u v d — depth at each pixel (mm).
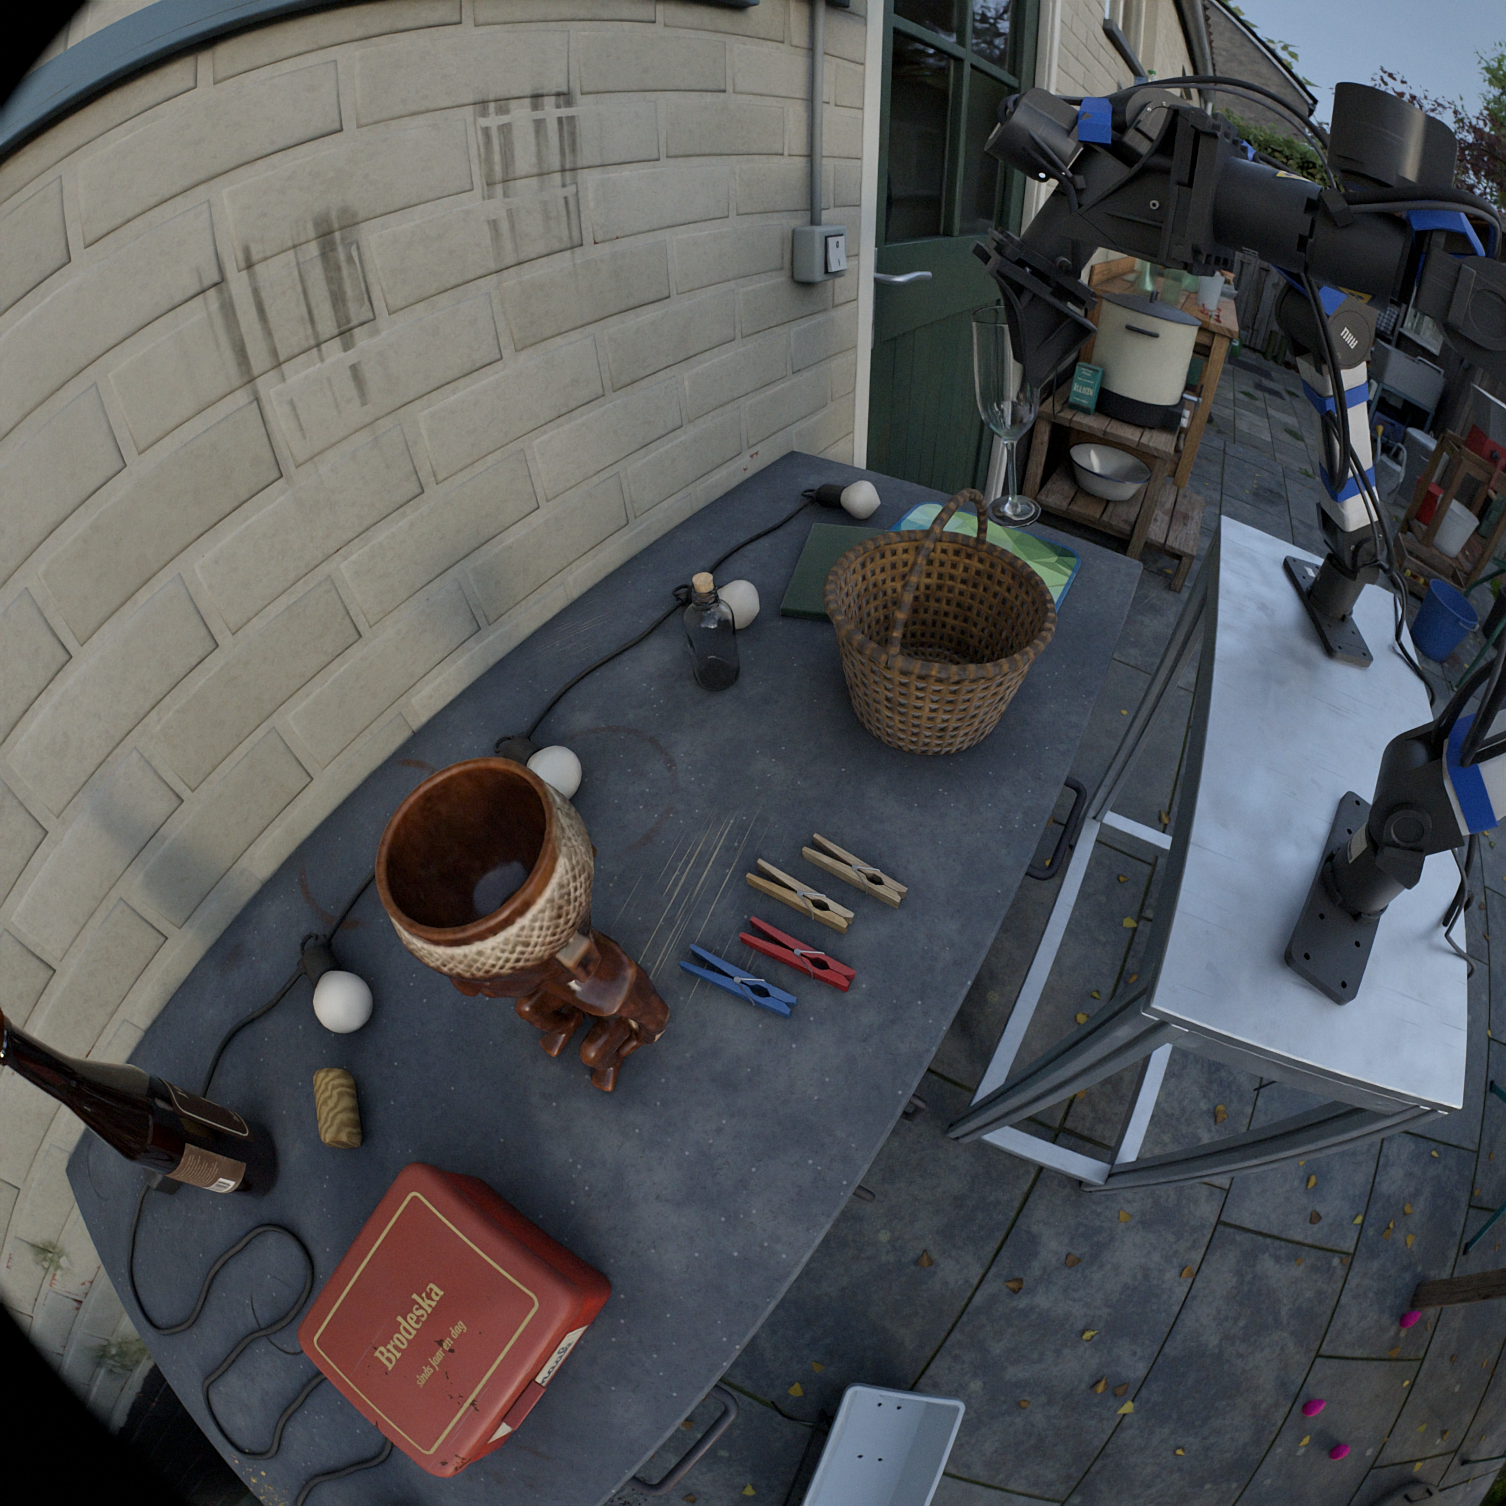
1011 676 409
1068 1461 481
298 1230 195
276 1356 118
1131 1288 725
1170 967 363
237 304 207
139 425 181
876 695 437
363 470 353
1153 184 251
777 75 465
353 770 433
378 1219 179
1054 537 698
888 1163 929
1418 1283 535
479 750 468
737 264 588
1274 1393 480
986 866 413
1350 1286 603
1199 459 2987
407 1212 186
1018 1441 530
